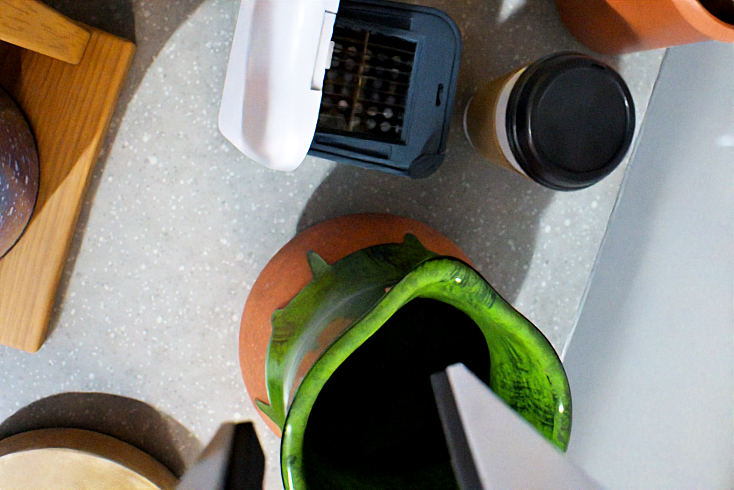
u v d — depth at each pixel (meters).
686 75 0.488
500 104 0.300
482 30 0.381
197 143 0.307
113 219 0.287
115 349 0.283
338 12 0.271
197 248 0.305
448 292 0.205
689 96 0.473
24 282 0.253
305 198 0.332
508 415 0.059
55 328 0.270
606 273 0.471
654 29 0.338
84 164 0.269
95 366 0.278
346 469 0.225
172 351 0.296
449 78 0.291
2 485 0.227
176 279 0.299
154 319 0.293
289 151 0.190
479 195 0.378
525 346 0.213
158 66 0.299
